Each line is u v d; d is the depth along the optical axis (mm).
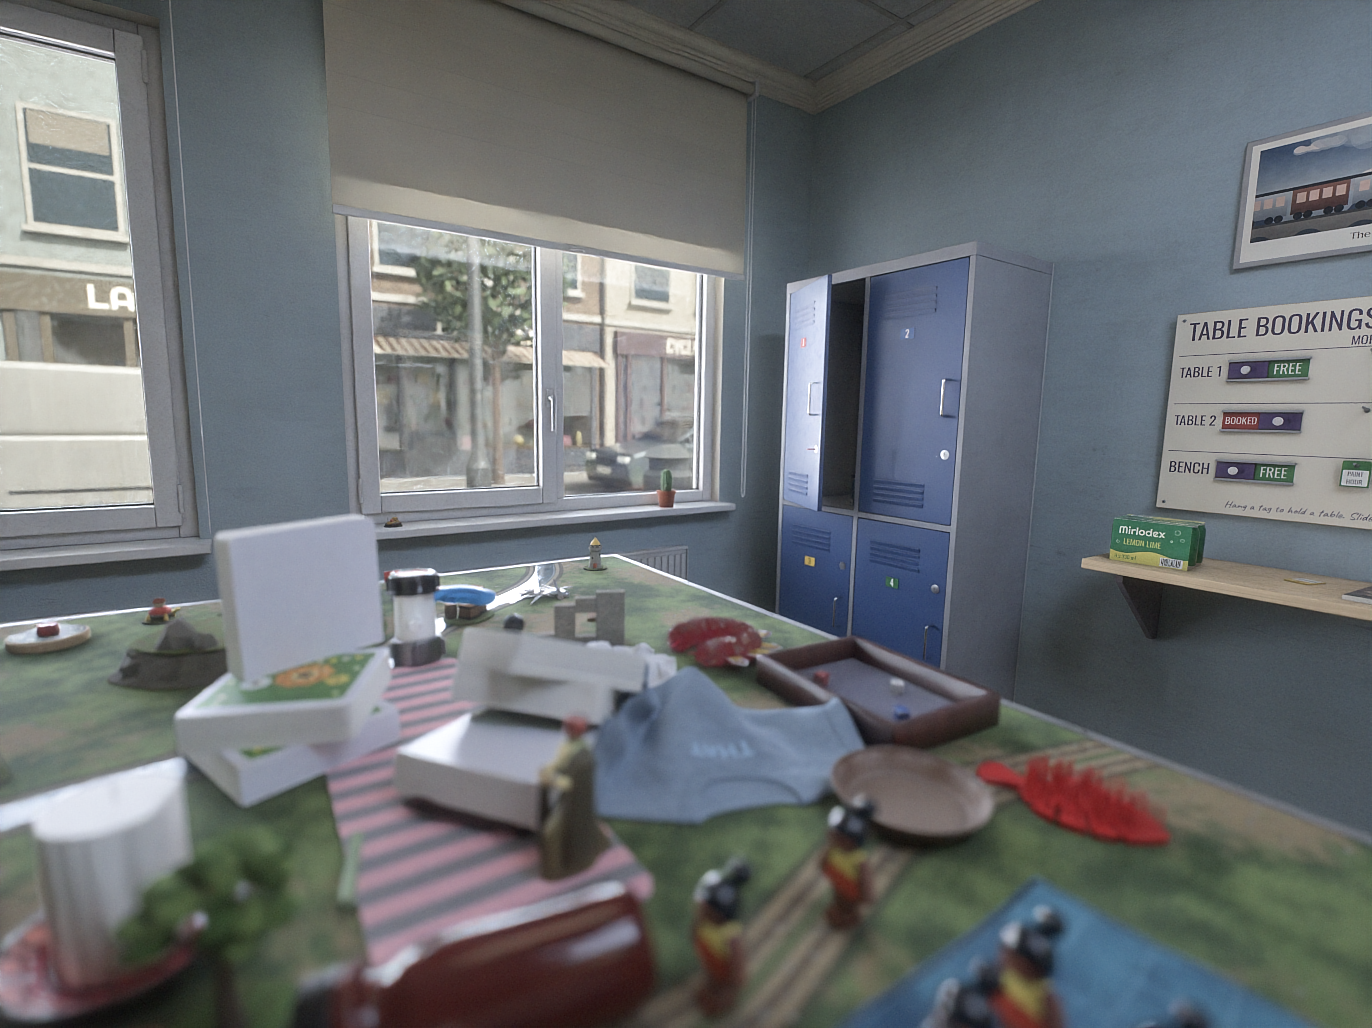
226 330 1861
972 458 2015
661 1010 407
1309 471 1646
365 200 1920
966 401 1961
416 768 594
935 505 2068
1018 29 2193
